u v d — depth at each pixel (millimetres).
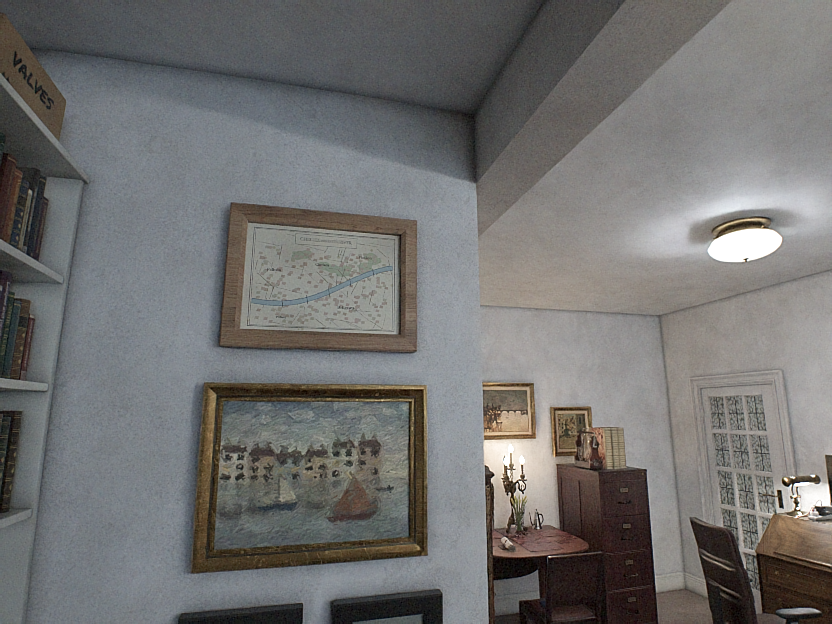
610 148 1907
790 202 2397
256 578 1223
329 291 1405
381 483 1337
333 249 1432
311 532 1265
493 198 1743
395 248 1486
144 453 1212
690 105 1627
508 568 4294
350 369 1395
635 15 920
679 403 5007
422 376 1448
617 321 5188
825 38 1310
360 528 1299
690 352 4899
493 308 4820
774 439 3966
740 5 1208
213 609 1183
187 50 1364
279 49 1369
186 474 1228
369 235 1471
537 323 4920
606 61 1048
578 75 1094
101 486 1172
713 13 911
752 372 4168
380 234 1481
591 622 3129
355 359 1404
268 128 1473
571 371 4916
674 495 4955
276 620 1175
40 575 1101
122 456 1197
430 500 1381
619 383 5041
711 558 2890
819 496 3577
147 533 1178
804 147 1881
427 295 1504
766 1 1193
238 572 1215
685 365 4955
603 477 3998
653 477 4929
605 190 2278
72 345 1215
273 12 1237
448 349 1487
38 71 1068
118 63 1389
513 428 4607
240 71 1457
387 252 1476
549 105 1205
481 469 1440
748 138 1824
